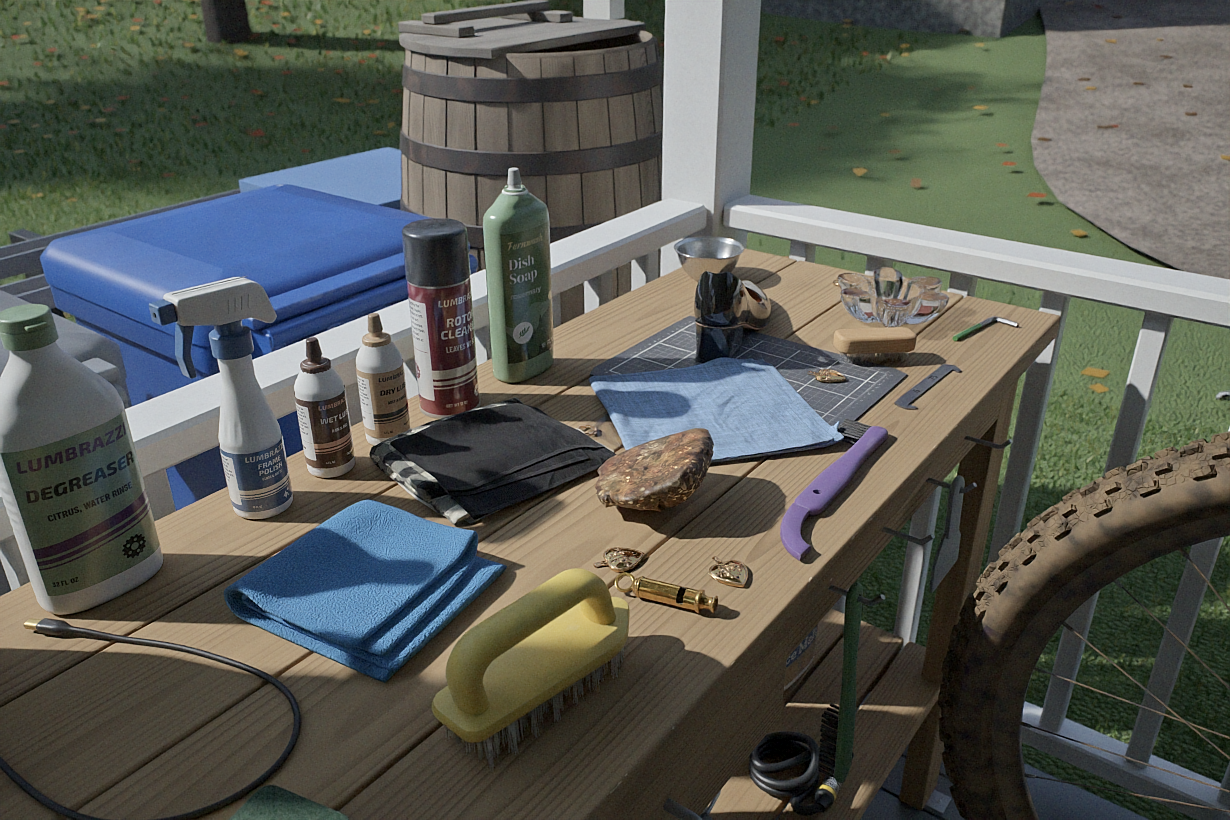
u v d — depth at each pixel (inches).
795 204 62.56
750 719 31.69
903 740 55.67
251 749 25.37
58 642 29.10
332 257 56.88
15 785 24.40
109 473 29.42
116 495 29.80
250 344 32.58
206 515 35.05
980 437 49.09
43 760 25.10
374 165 106.04
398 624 28.76
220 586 31.41
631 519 34.60
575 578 26.22
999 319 50.06
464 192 69.27
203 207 64.97
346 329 44.98
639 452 35.94
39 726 26.14
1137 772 60.54
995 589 34.77
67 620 29.99
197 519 34.82
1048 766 67.76
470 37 69.81
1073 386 119.88
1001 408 51.01
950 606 57.09
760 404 41.75
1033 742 64.12
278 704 26.78
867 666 61.04
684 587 30.17
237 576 31.87
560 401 42.75
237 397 32.90
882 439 38.93
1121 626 80.62
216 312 31.39
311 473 37.28
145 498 30.96
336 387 35.91
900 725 56.68
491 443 37.56
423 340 39.93
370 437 39.16
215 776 24.60
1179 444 107.09
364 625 28.38
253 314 32.44
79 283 57.56
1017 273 53.20
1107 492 31.41
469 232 70.11
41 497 28.21
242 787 24.29
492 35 70.73
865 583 84.82
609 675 27.68
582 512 35.02
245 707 26.69
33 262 105.83
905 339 45.24
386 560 31.21
